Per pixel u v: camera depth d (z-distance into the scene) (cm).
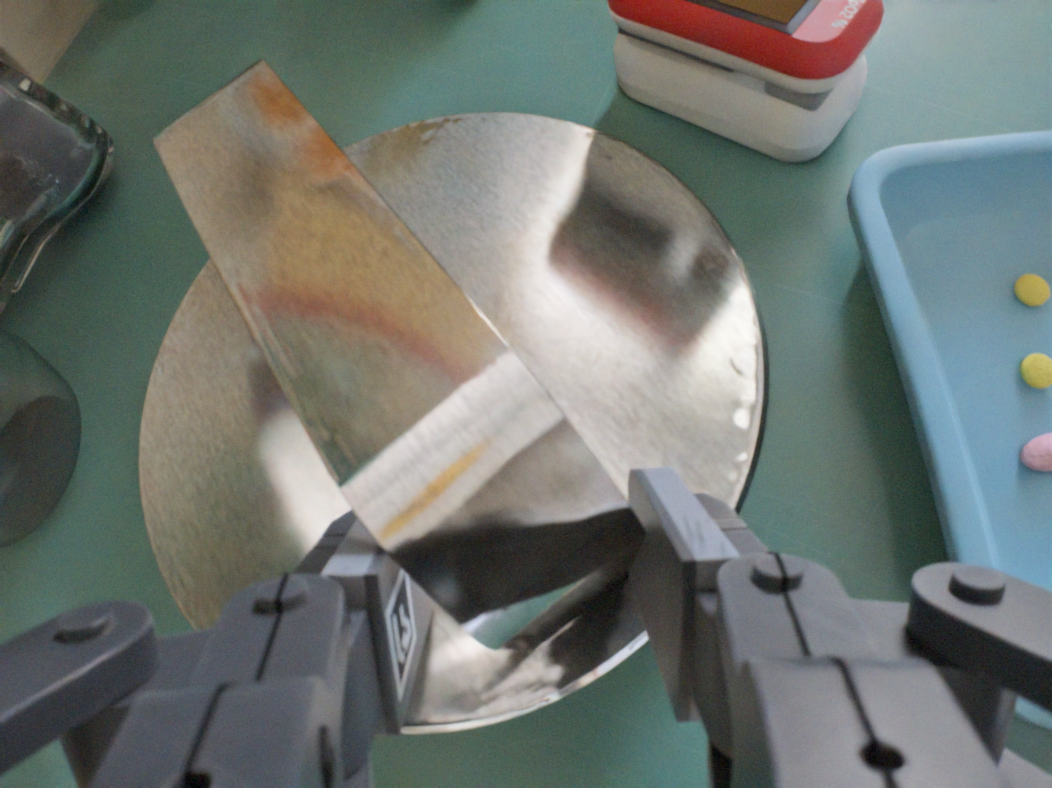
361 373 7.8
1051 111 13.7
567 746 10.8
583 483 7.7
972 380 11.4
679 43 13.4
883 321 11.4
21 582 14.6
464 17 19.3
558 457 7.5
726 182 14.7
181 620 13.2
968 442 11.0
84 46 25.2
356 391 7.7
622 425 12.1
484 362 7.5
